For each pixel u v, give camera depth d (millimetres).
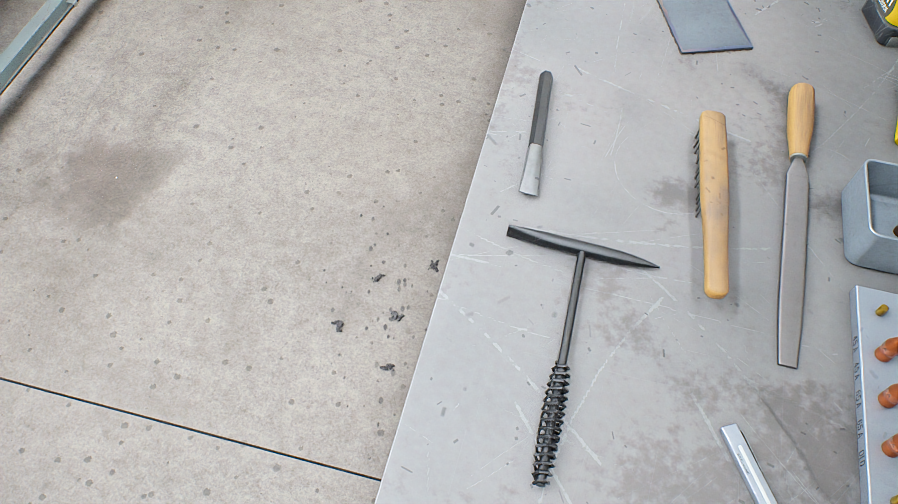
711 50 1003
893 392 696
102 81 2152
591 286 796
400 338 1730
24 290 1765
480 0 2410
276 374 1670
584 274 804
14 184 1937
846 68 999
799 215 843
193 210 1911
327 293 1790
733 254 825
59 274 1793
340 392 1652
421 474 679
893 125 943
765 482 678
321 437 1594
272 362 1686
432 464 684
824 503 677
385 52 2260
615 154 900
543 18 1034
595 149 904
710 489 680
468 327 764
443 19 2353
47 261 1812
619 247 825
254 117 2095
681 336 766
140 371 1663
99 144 2021
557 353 751
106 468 1542
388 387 1662
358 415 1624
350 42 2279
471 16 2365
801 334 773
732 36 1019
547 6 1048
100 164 1983
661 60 995
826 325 780
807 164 902
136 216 1894
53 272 1795
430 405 716
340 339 1723
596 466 689
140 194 1933
